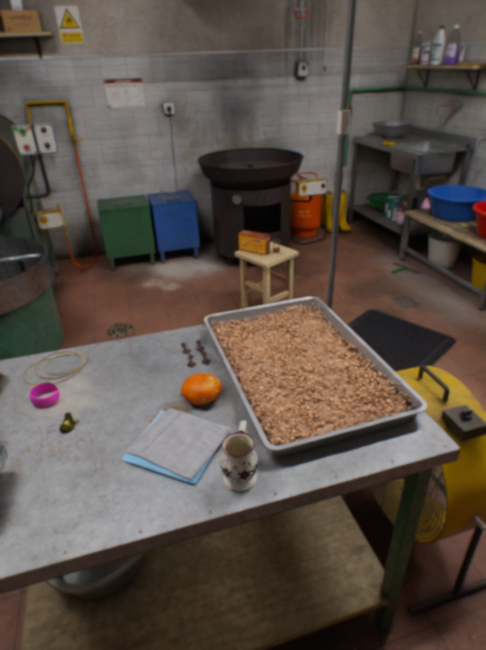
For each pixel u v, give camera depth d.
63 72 3.442
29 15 3.101
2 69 3.325
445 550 1.585
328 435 0.935
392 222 4.139
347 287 3.414
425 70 3.985
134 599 1.295
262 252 2.838
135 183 3.986
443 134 3.883
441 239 3.741
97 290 3.506
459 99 3.668
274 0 3.620
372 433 0.997
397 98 4.309
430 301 3.180
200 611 1.261
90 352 1.314
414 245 4.120
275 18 3.683
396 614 1.408
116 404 1.109
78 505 0.858
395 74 4.192
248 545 1.428
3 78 3.353
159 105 3.743
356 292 3.337
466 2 3.438
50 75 3.428
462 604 1.428
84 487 0.894
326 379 1.141
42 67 3.389
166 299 3.335
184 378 1.192
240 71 3.798
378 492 1.672
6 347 2.276
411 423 1.020
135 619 1.248
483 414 1.309
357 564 1.364
